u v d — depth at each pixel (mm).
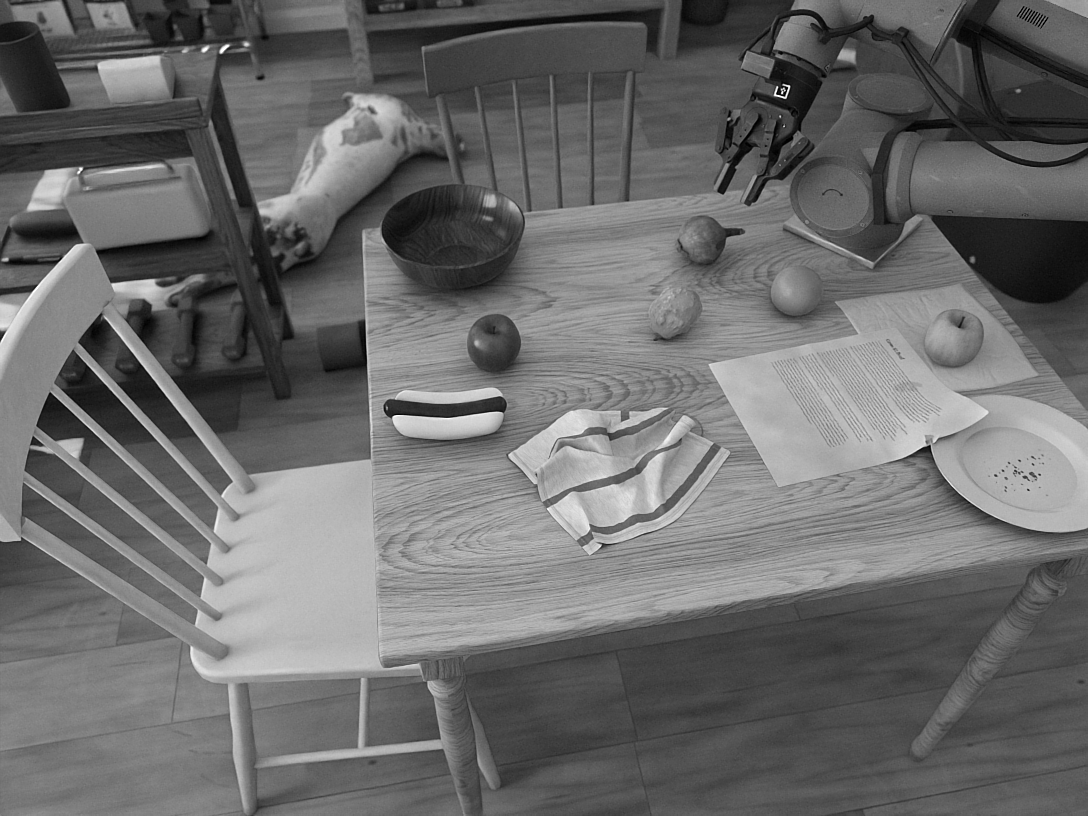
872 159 1102
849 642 1701
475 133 3048
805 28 1052
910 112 1174
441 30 3628
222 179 1730
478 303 1251
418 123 2845
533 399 1119
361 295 2440
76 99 1656
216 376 2220
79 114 1564
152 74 1606
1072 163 988
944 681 1644
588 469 1019
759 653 1686
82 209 1792
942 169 1065
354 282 2480
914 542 965
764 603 927
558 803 1496
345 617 1240
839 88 3261
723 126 1137
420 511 997
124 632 1724
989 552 955
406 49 3507
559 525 983
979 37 1067
